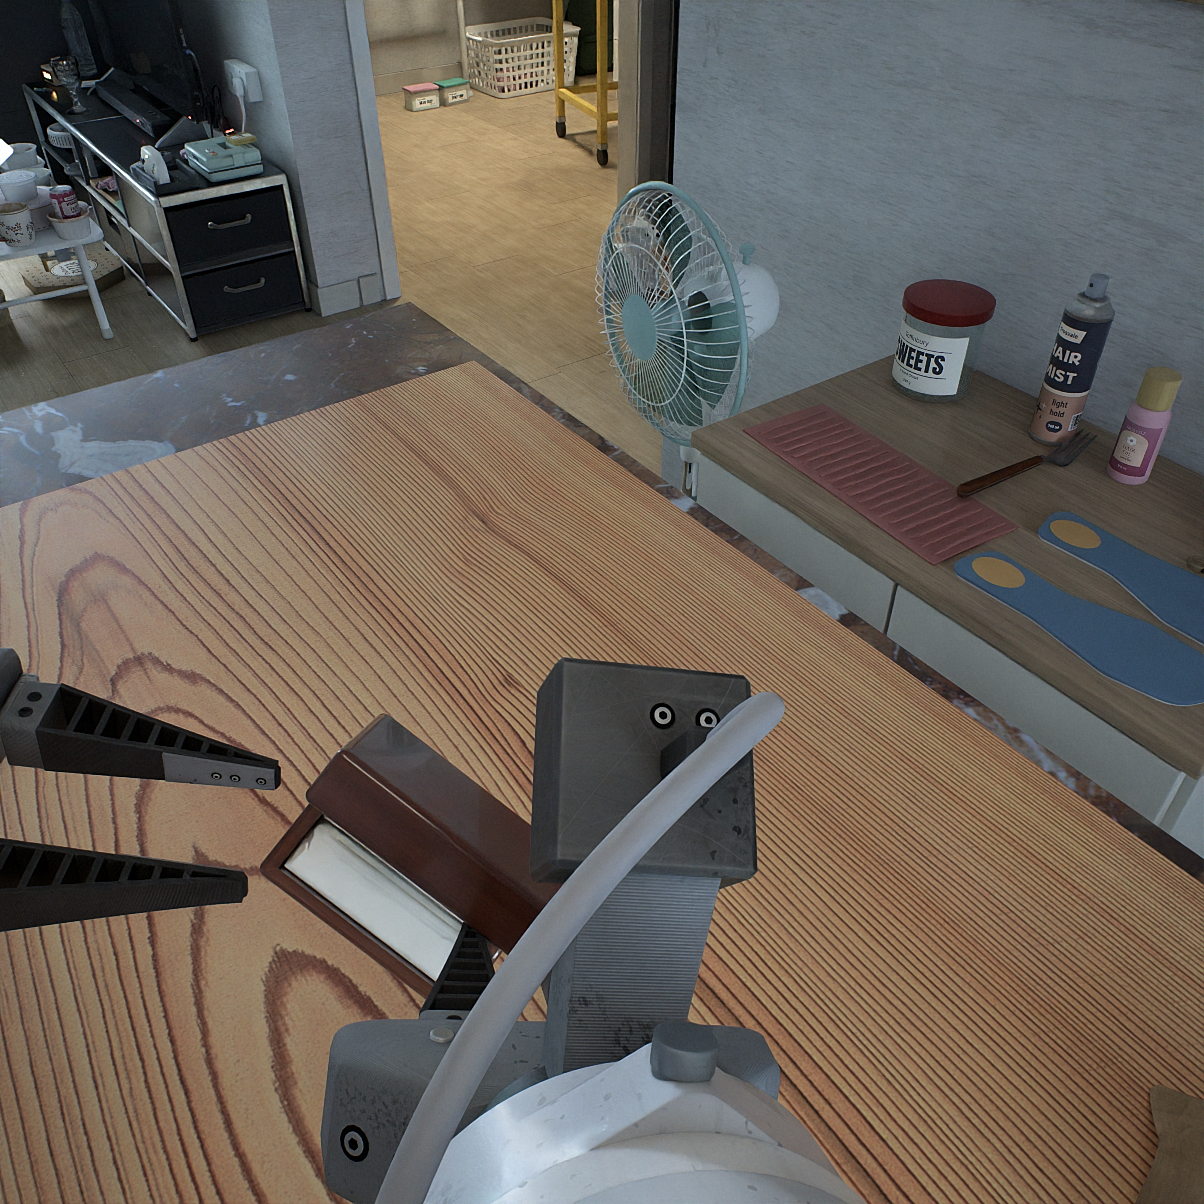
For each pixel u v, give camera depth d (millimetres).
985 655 958
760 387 1698
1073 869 686
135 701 804
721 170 1583
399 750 355
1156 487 1111
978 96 1195
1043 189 1173
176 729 374
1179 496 1097
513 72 5217
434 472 1057
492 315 3282
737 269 1378
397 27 5214
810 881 678
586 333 3184
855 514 1070
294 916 657
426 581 920
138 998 614
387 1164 230
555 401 2854
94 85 3707
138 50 3372
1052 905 665
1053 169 1155
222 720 788
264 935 646
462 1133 183
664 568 935
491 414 1149
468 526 984
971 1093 572
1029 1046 593
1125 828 712
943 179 1273
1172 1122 547
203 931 648
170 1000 613
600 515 999
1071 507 1081
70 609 889
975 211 1254
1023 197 1196
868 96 1317
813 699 807
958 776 748
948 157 1256
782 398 1259
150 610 888
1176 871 685
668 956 206
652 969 206
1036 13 1105
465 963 313
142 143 3262
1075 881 679
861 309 1459
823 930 650
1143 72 1041
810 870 685
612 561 943
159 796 731
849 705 802
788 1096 570
